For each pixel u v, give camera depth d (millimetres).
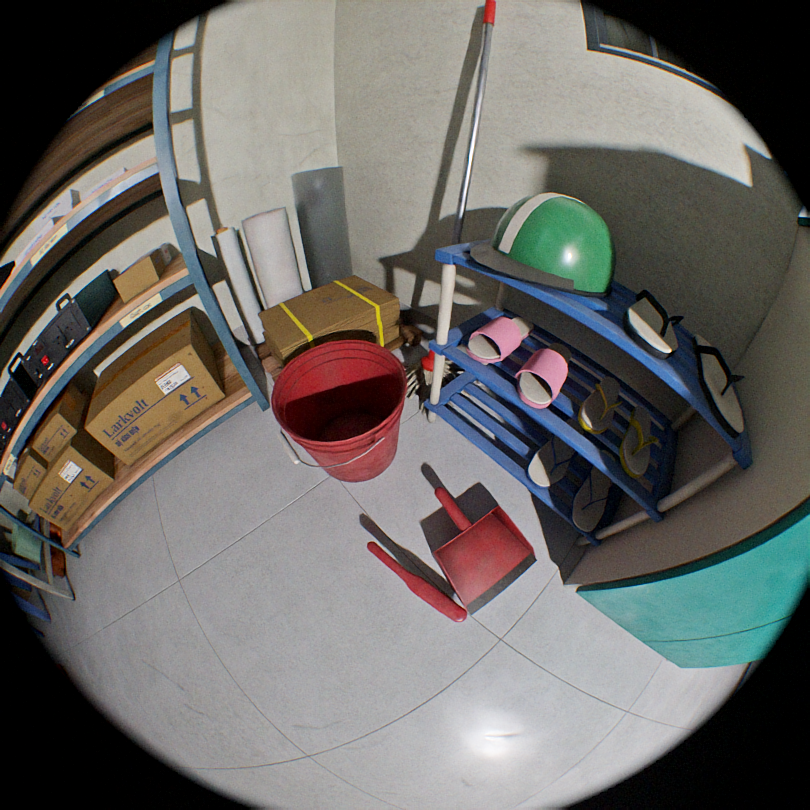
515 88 218
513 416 663
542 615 397
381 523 569
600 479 512
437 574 488
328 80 393
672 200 183
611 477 335
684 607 132
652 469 326
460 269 704
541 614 399
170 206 255
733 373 217
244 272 711
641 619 221
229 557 474
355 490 623
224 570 448
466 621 411
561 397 439
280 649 340
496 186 454
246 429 734
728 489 141
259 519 553
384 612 429
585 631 342
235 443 698
